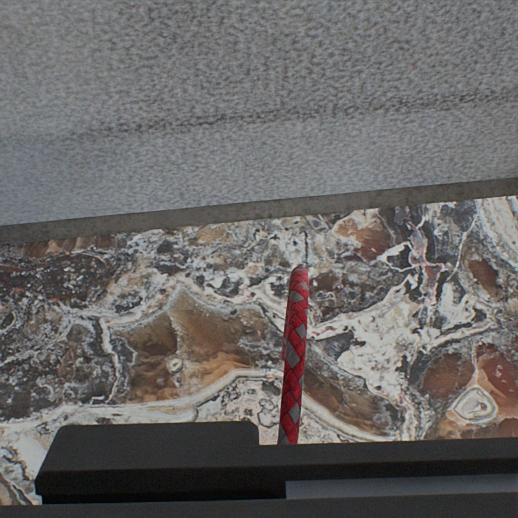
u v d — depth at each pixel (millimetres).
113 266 494
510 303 489
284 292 489
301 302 212
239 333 480
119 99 421
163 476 143
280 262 496
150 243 500
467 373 473
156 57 399
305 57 410
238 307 486
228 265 495
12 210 493
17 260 495
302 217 508
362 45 407
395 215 509
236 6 377
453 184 519
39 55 389
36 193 482
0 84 402
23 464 451
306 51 406
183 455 146
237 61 407
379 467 142
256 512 129
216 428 155
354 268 496
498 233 505
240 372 471
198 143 459
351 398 467
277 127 455
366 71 424
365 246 501
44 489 143
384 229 505
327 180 503
